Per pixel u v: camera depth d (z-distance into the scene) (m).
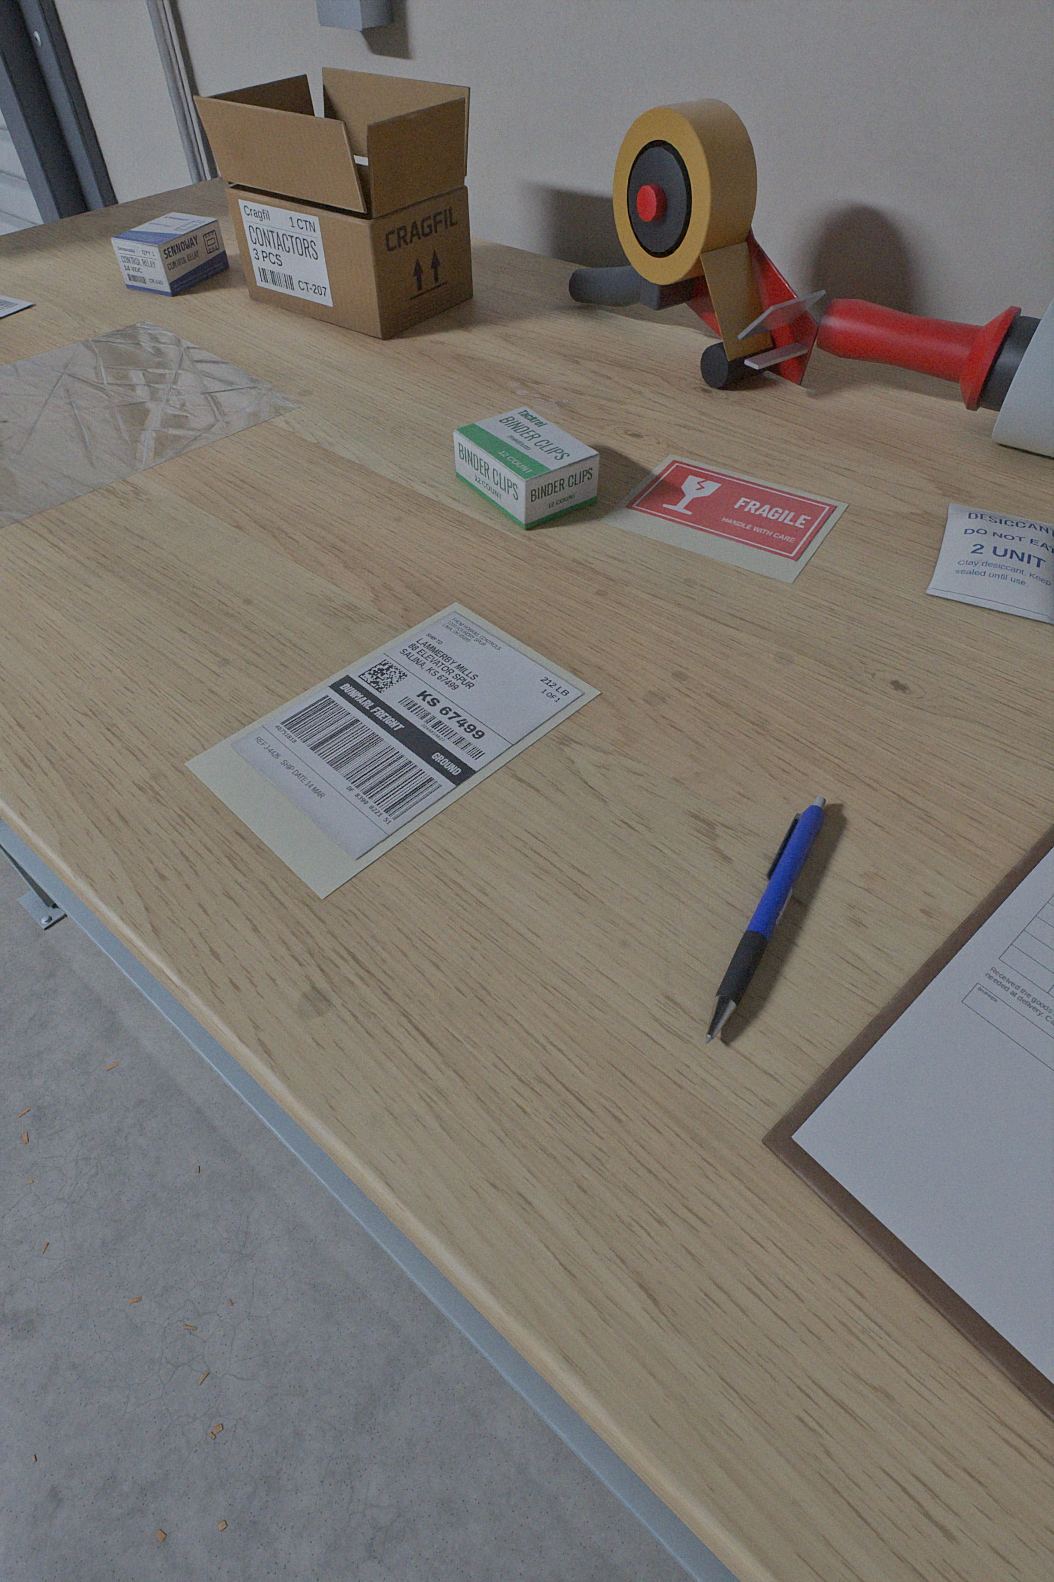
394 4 0.893
